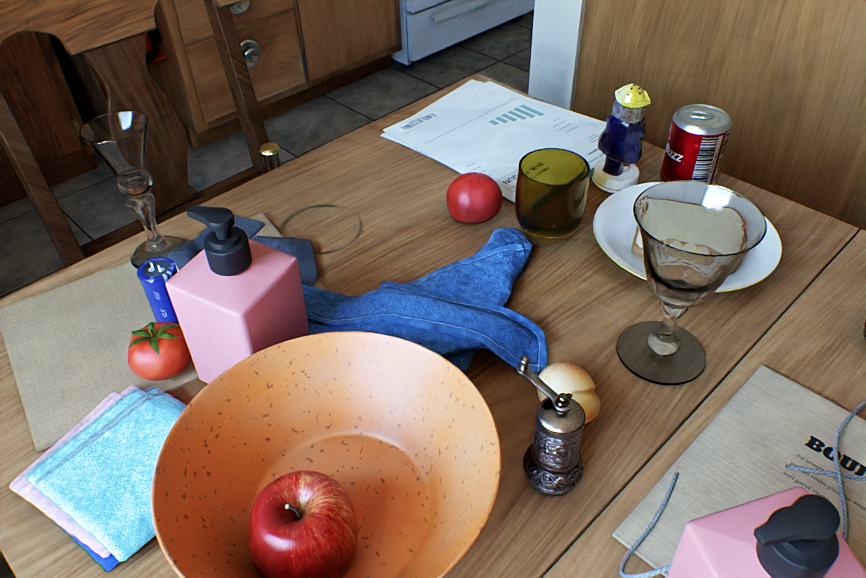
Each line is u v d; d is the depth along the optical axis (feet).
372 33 8.698
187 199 3.878
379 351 1.899
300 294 2.004
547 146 3.120
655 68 4.603
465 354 2.132
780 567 1.172
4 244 6.751
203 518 1.631
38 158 7.121
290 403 1.902
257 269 1.869
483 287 2.353
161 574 1.698
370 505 1.779
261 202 2.861
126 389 2.095
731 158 4.527
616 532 1.740
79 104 8.129
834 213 4.218
